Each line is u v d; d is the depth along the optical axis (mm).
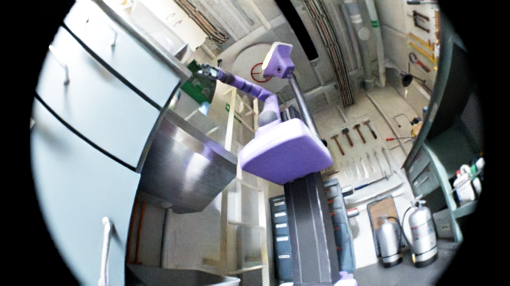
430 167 661
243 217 1049
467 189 258
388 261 679
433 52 552
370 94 1922
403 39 919
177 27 731
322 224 507
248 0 1007
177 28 728
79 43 124
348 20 1186
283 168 597
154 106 302
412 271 375
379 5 914
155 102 294
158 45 323
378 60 1420
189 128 526
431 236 390
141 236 467
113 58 204
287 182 719
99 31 162
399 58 1191
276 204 1465
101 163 156
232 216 1028
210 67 664
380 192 1243
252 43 1549
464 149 428
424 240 414
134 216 459
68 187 93
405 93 1415
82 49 129
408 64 1074
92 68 157
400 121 1462
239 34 1432
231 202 1084
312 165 593
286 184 718
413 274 336
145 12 539
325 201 615
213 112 1324
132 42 255
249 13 1245
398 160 1326
